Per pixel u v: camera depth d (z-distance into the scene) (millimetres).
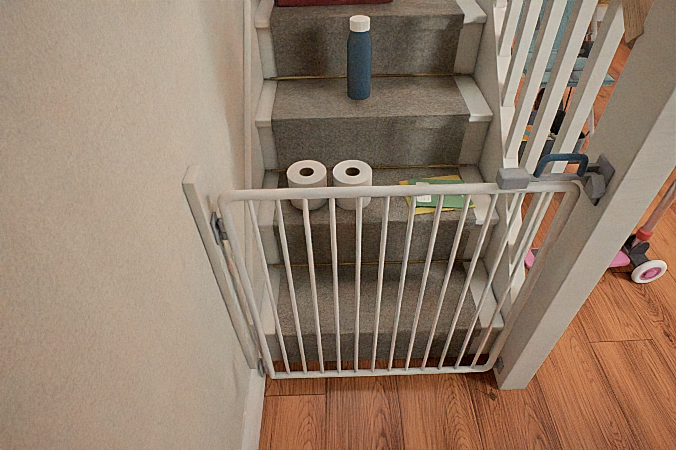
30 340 337
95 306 432
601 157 716
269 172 1363
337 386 1257
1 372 306
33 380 339
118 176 486
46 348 356
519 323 1084
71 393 387
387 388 1251
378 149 1308
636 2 618
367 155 1323
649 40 600
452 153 1325
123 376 483
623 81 661
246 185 1147
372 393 1241
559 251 876
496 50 1190
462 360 1310
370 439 1149
